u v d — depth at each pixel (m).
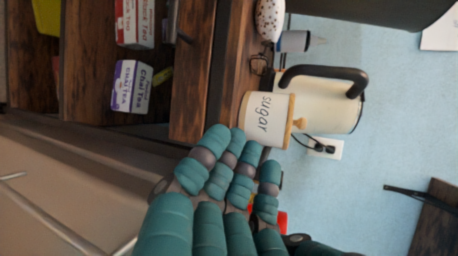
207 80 0.212
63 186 0.233
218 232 0.058
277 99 0.225
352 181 0.542
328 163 0.565
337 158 0.550
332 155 0.555
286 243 0.085
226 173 0.081
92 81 0.381
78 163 0.251
